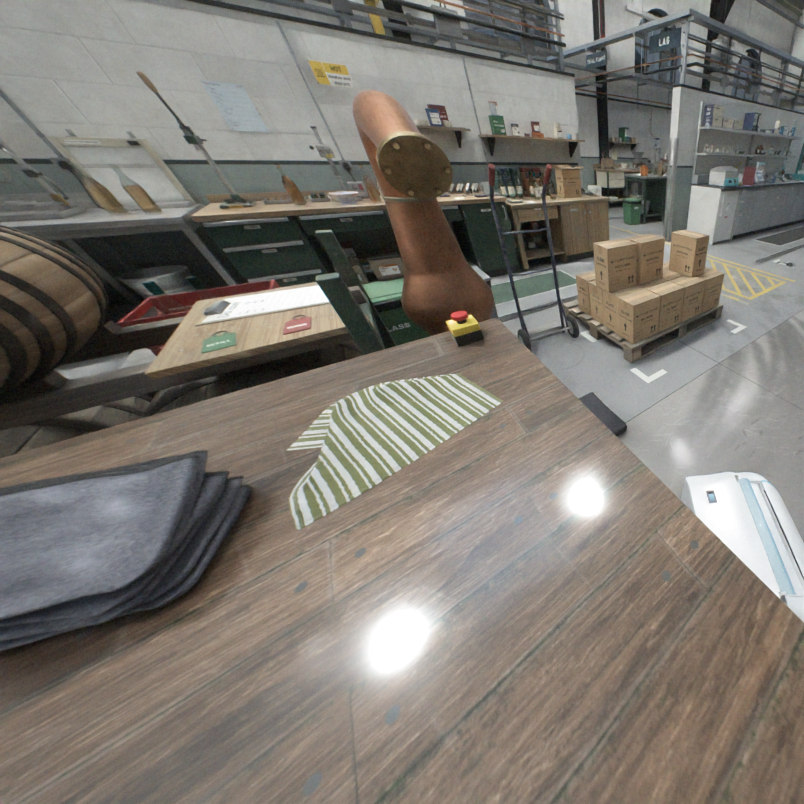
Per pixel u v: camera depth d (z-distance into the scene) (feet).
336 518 1.419
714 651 1.084
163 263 7.912
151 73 6.724
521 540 1.367
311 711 0.940
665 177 20.676
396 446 1.760
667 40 13.327
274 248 7.654
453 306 4.169
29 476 1.539
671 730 0.932
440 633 1.099
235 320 3.046
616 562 1.307
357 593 1.188
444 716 0.940
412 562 1.281
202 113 7.334
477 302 4.401
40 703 0.935
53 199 6.302
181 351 2.585
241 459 1.660
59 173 6.556
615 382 6.716
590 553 1.333
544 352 7.602
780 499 2.641
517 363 2.477
